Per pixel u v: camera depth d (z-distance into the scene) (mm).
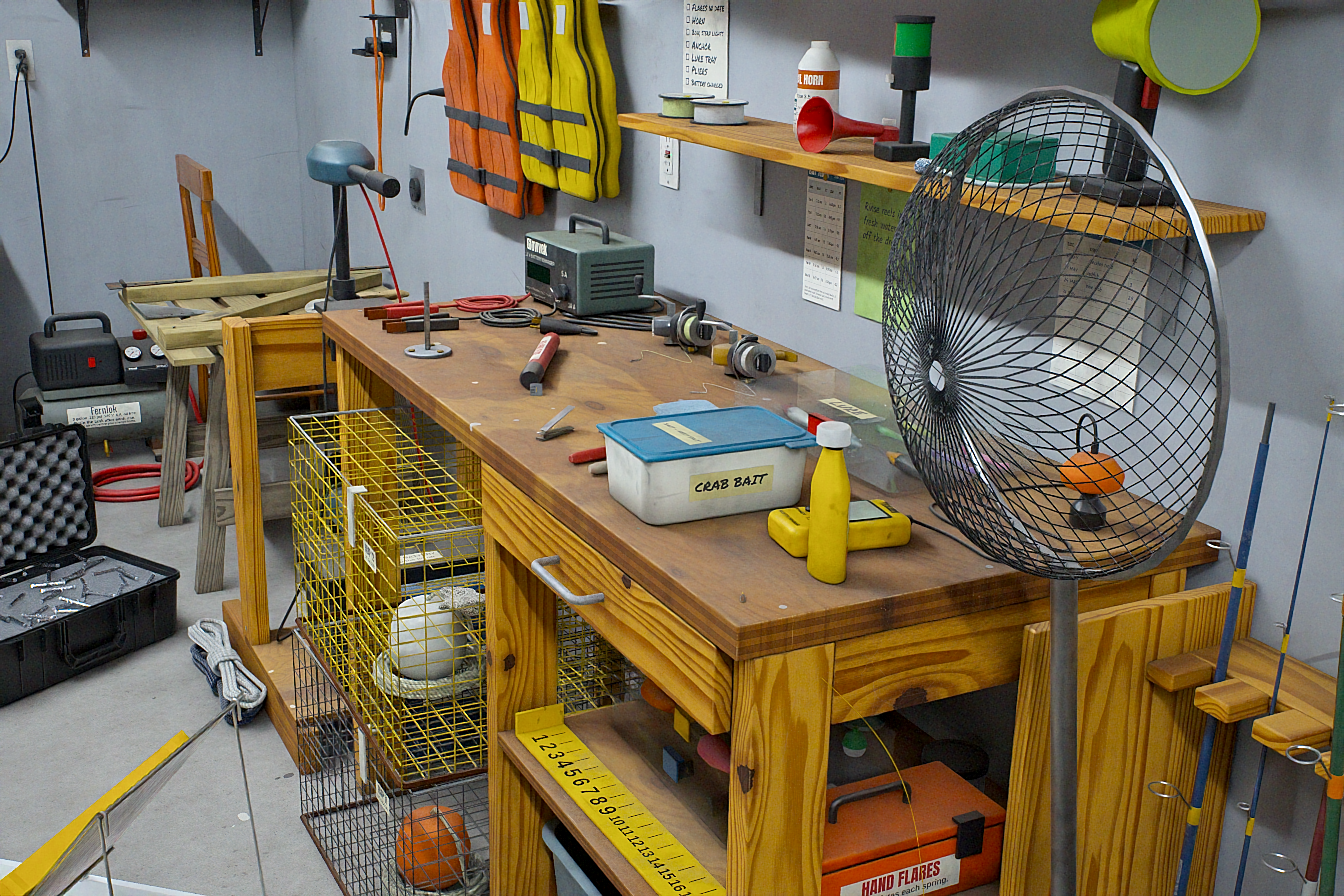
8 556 3391
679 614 1478
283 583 3749
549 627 2066
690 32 2543
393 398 2619
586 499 1692
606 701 2996
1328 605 1533
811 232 2287
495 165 3162
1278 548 1580
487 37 3064
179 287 3922
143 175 4757
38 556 3460
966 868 1725
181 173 4568
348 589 2705
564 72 2765
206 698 3164
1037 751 1520
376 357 2302
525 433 1923
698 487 1614
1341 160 1458
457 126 3317
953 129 1967
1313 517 1536
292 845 2649
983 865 1736
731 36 2434
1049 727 1518
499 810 2110
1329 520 1519
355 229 4479
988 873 1743
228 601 3418
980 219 1940
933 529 1609
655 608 1530
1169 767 1619
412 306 2524
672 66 2622
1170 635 1562
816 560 1476
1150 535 1618
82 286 4764
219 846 2643
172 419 4032
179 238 4857
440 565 2960
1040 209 1558
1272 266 1544
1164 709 1590
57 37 4542
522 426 1952
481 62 3110
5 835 2666
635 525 1617
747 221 2459
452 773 2135
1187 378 1662
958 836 1696
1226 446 1625
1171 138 1642
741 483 1636
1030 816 1541
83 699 3151
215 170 4851
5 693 3103
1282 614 1586
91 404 4505
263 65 4830
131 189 4752
